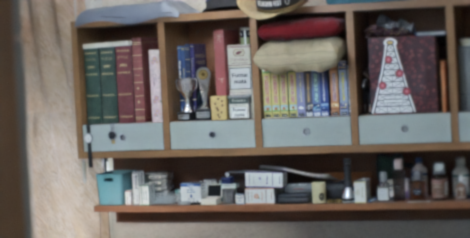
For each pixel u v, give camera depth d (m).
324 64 4.580
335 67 4.705
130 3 5.210
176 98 4.981
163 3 4.866
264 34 4.688
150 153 4.933
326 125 4.697
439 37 4.669
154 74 4.945
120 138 4.971
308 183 4.892
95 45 5.012
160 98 4.945
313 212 4.995
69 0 5.139
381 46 4.639
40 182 5.237
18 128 1.247
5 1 1.229
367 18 4.864
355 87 4.650
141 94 4.966
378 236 4.936
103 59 5.010
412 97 4.615
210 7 4.906
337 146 4.687
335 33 4.615
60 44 5.202
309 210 4.781
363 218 4.930
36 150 5.227
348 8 4.637
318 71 4.622
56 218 5.270
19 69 1.255
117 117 5.014
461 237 4.828
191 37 5.126
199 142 4.865
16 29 1.252
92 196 5.226
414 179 4.676
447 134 4.552
